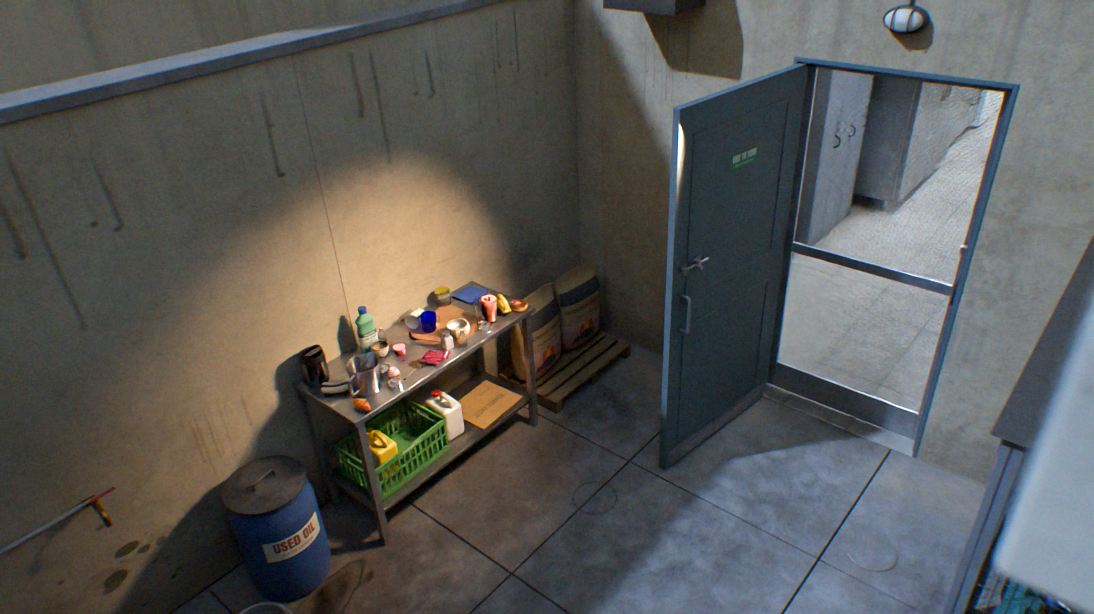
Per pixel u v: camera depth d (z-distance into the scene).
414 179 3.939
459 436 4.270
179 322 3.188
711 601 3.527
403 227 3.984
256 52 3.059
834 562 3.682
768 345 4.557
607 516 4.001
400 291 4.111
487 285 4.658
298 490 3.422
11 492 2.881
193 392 3.341
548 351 4.858
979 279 3.610
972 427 3.958
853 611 3.447
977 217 3.492
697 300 3.826
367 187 3.722
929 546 3.737
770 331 4.506
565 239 5.138
